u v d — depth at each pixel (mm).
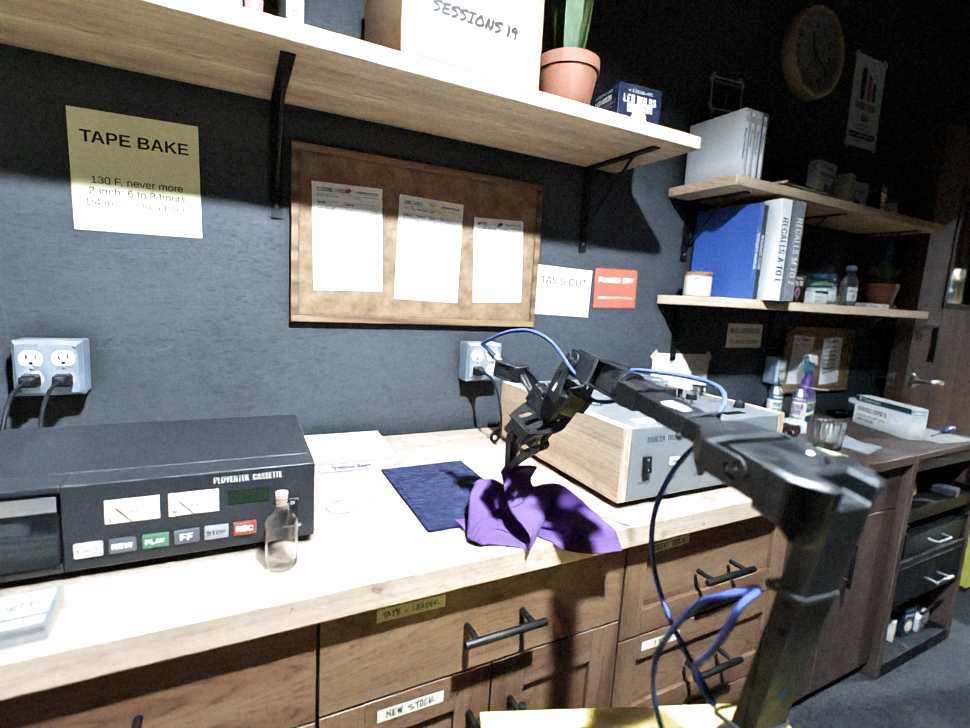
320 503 825
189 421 845
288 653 602
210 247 1015
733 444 416
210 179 997
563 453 1002
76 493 570
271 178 1041
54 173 889
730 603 1009
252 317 1069
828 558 373
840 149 1920
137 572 605
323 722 637
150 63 876
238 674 579
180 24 734
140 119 932
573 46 1098
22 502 545
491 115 1035
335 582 607
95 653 488
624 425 857
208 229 1008
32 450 669
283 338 1104
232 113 998
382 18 945
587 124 1055
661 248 1575
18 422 917
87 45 820
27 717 491
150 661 511
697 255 1600
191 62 862
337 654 632
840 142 1913
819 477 364
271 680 598
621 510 865
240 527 649
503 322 1332
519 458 740
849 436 1727
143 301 977
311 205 1078
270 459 686
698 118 1565
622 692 895
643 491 886
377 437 1135
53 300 914
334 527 745
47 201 890
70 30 772
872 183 2051
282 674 603
